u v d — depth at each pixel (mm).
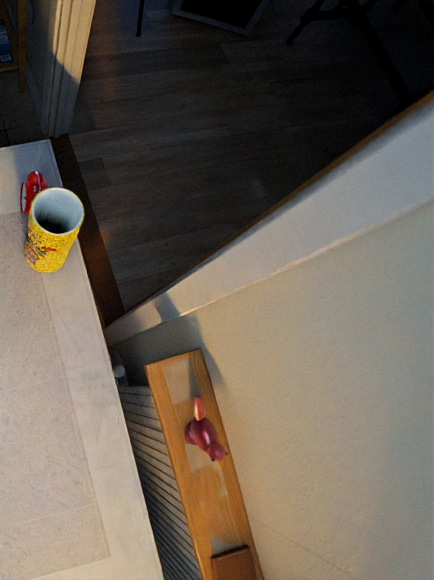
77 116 1979
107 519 877
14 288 972
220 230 1902
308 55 2202
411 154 315
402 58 2266
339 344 479
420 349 365
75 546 858
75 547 858
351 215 398
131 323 1329
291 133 2060
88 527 869
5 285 972
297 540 649
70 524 868
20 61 1757
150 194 1915
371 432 448
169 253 1860
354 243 421
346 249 435
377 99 2175
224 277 702
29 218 776
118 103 2013
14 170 1037
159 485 1216
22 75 1856
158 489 1221
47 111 1747
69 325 964
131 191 1911
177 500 1055
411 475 402
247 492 809
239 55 2152
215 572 778
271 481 706
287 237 513
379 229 383
